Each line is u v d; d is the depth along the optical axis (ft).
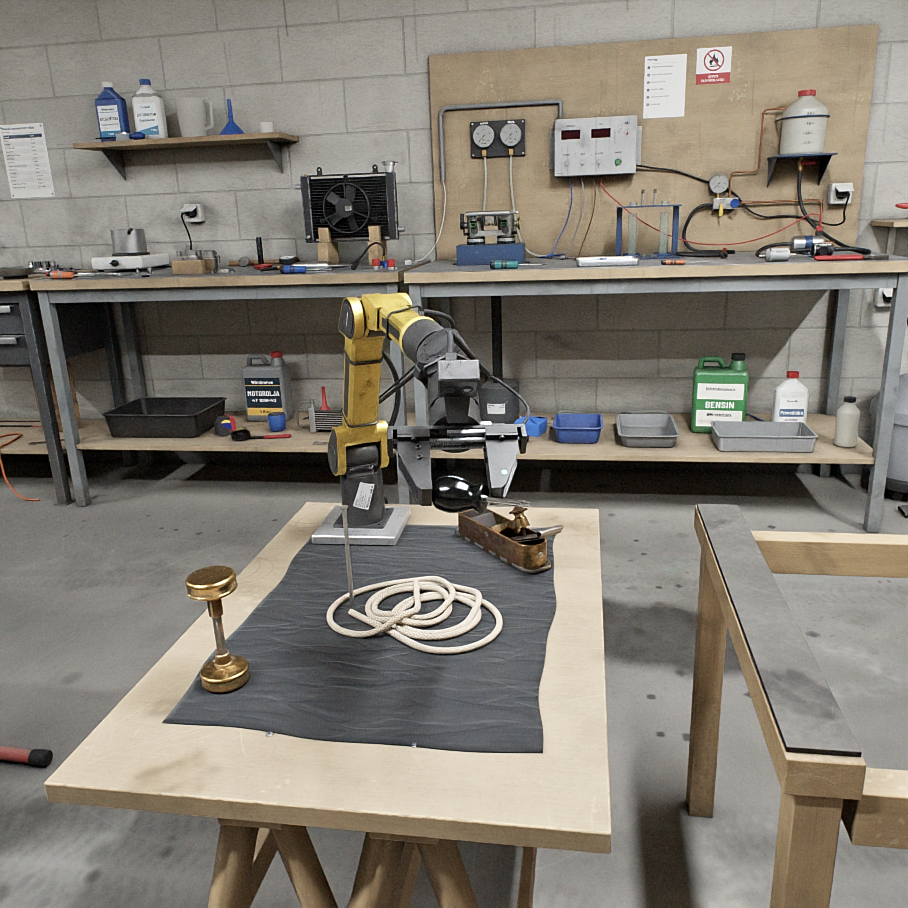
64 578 8.446
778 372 10.465
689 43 9.450
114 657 6.879
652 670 6.391
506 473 2.653
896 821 2.455
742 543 3.887
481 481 10.953
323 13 10.057
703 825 4.789
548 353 10.873
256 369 10.895
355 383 4.122
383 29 10.000
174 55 10.498
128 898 4.427
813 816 2.489
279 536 4.560
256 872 3.522
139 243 10.668
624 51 9.584
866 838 2.489
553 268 8.510
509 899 4.328
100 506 10.544
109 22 10.505
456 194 10.382
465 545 4.335
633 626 7.064
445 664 3.210
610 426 10.233
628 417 10.147
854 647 6.608
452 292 8.792
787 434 9.440
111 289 9.598
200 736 2.826
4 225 11.584
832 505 9.642
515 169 10.176
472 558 4.171
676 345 10.571
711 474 10.887
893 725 5.623
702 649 4.523
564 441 9.548
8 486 11.493
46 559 8.942
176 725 2.893
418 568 4.079
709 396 9.607
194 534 9.491
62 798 2.626
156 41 10.482
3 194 11.446
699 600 4.527
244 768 2.654
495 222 9.311
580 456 9.129
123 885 4.514
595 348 10.752
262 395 10.985
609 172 9.750
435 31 9.912
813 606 7.291
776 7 9.261
